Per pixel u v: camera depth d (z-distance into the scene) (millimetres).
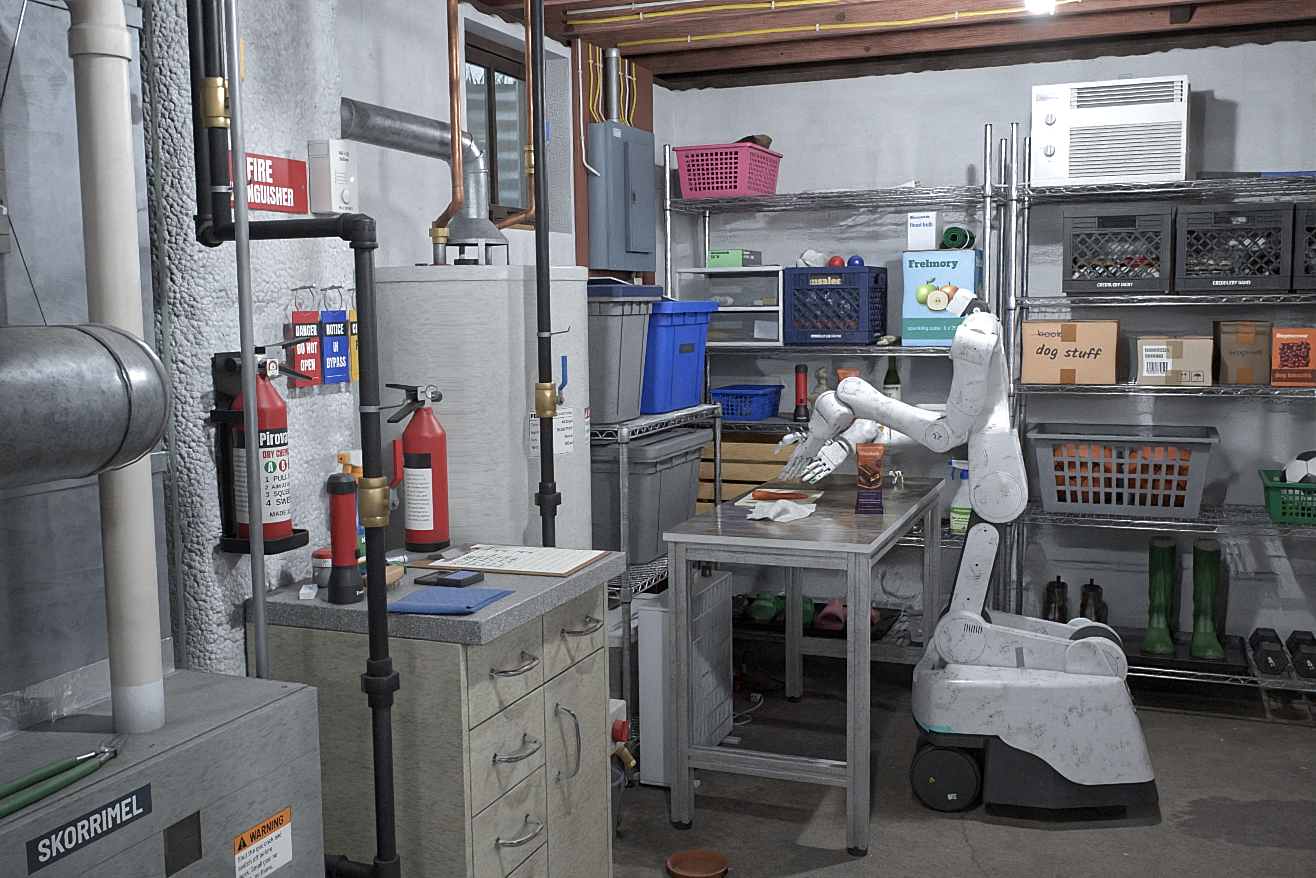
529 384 2617
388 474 2649
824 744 3960
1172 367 4043
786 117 4934
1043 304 4377
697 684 3734
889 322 4866
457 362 2568
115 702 1526
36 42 1542
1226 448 4468
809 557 3137
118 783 1386
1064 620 4506
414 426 2451
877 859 3144
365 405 1736
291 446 2205
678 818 3339
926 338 4329
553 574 2233
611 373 3577
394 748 2013
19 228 1527
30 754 1461
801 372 4571
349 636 2023
